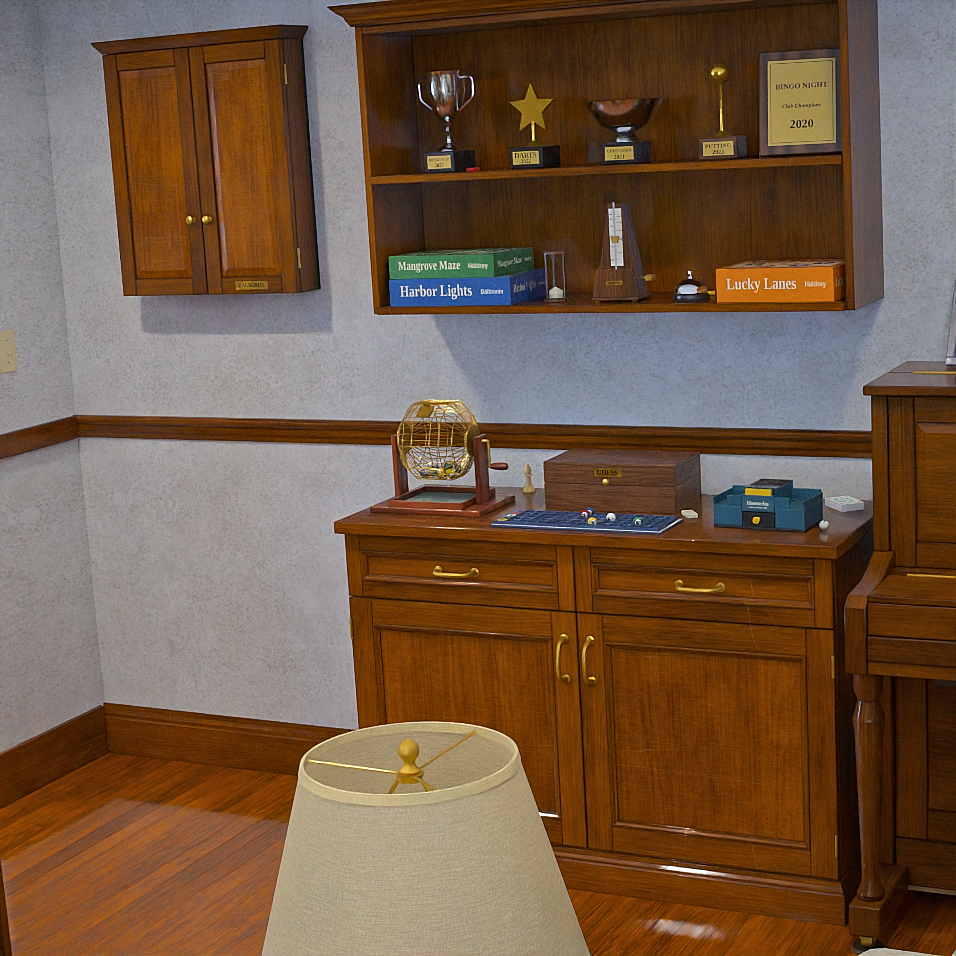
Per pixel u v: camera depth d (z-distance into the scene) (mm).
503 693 4332
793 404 4373
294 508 5061
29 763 5174
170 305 5115
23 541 5149
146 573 5333
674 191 4392
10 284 5066
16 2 5045
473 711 4379
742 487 4185
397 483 4541
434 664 4402
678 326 4464
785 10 4190
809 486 4394
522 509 4371
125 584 5376
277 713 5221
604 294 4288
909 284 4195
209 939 4162
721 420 4461
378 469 4917
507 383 4698
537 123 4370
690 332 4453
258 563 5150
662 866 4216
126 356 5216
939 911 4079
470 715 4384
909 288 4197
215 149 4817
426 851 1691
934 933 3972
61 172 5195
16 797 5128
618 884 4269
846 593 4009
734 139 4130
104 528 5371
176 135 4862
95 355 5264
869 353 4267
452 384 4769
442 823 1697
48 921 4306
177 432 5169
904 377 3950
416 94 4645
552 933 1752
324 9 4725
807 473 4390
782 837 4085
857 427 4314
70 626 5344
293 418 5006
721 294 4133
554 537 4163
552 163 4379
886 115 4144
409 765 1793
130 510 5315
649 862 4232
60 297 5258
